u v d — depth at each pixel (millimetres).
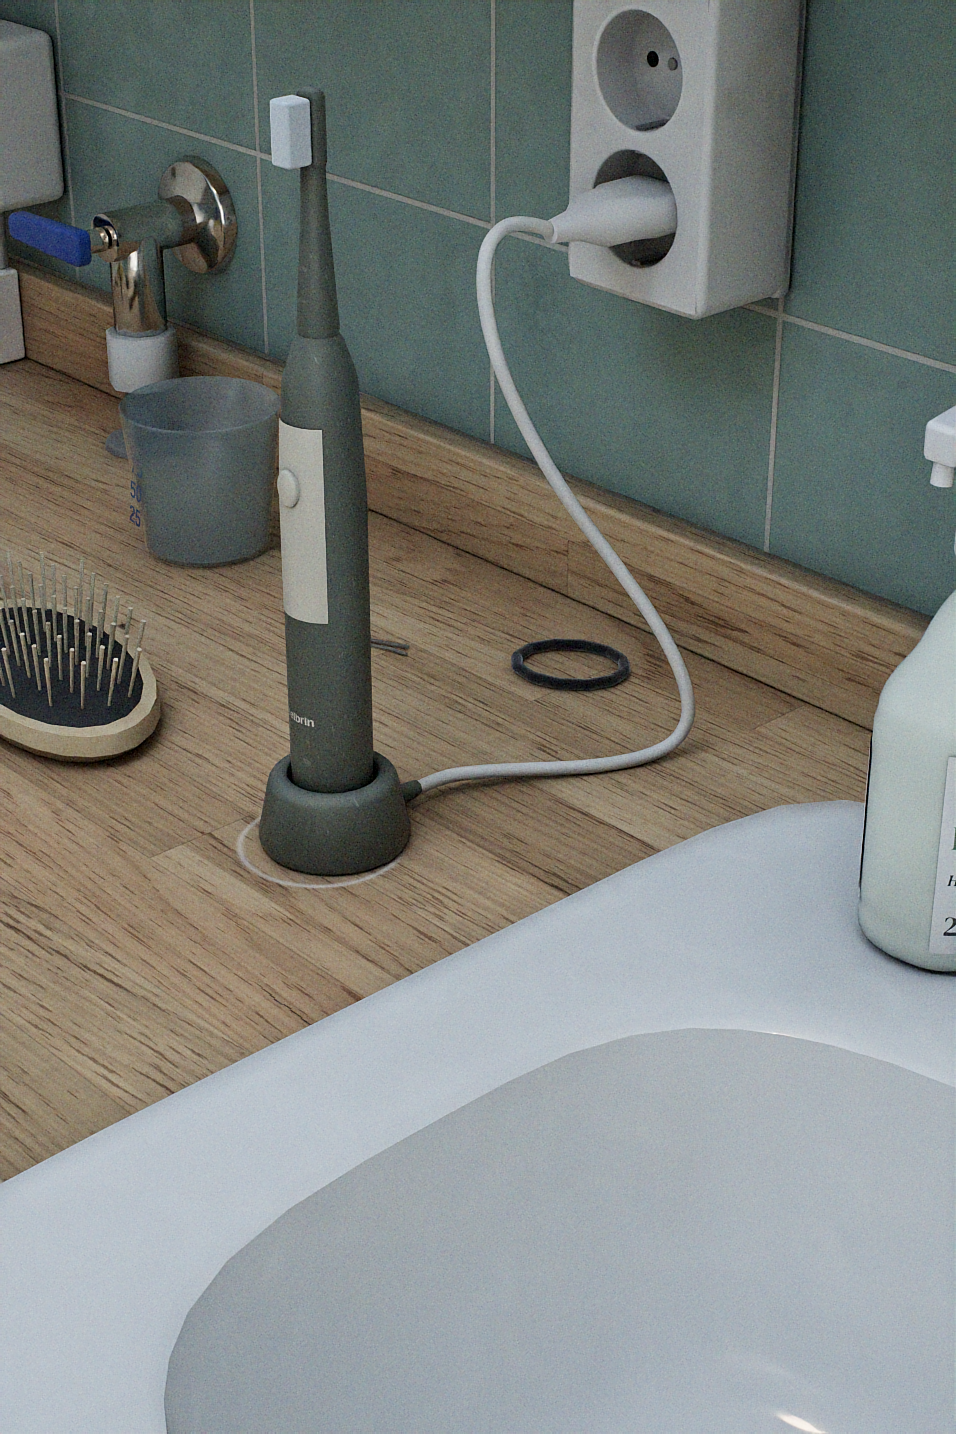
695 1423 705
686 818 816
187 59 1065
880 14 782
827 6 797
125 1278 586
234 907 767
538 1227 683
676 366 901
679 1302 710
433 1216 654
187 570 995
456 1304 668
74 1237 599
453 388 1001
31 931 755
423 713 884
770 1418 706
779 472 879
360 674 767
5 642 879
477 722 877
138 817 817
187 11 1054
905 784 677
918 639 839
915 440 828
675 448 915
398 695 896
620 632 943
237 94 1046
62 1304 578
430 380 1011
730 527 907
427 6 940
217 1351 595
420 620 953
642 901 736
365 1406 649
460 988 695
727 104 791
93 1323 572
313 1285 627
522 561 984
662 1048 685
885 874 694
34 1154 657
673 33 788
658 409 916
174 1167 623
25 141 1142
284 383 726
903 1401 695
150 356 1085
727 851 762
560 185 916
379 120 982
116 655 886
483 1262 672
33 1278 586
